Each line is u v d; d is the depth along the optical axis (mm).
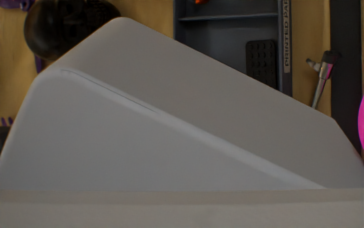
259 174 85
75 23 432
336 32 366
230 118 98
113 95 82
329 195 63
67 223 55
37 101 82
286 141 102
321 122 135
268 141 96
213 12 412
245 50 400
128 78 91
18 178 85
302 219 57
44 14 422
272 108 123
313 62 366
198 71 121
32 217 56
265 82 392
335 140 124
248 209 59
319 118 139
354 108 363
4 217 56
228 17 395
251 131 97
